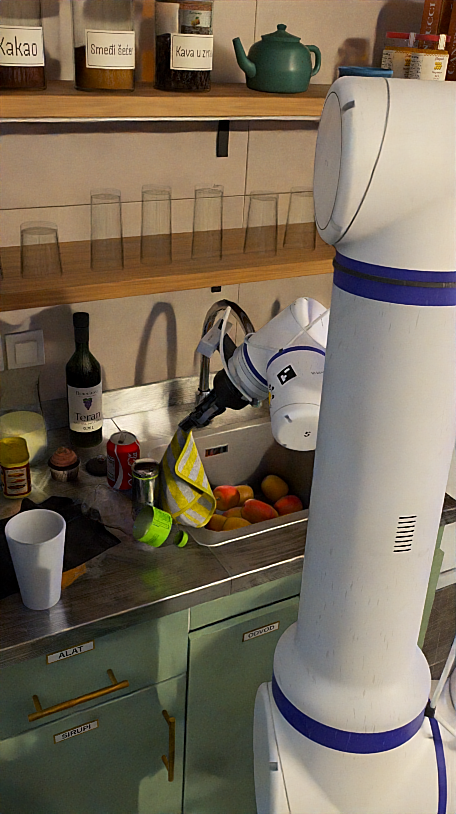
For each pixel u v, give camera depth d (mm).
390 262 534
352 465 604
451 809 729
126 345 1720
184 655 1341
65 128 1445
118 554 1323
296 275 1509
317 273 1532
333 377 601
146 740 1396
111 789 1411
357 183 501
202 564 1311
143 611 1219
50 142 1444
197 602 1270
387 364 561
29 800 1316
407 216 518
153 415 1786
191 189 1626
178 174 1596
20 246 1492
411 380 563
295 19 1567
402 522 613
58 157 1463
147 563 1306
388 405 573
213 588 1274
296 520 1437
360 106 496
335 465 617
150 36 1445
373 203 510
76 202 1519
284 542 1379
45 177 1468
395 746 695
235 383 1180
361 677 678
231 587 1296
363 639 661
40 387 1664
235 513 1687
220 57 1528
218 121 1586
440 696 782
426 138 496
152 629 1272
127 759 1394
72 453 1513
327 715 680
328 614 668
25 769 1276
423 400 571
